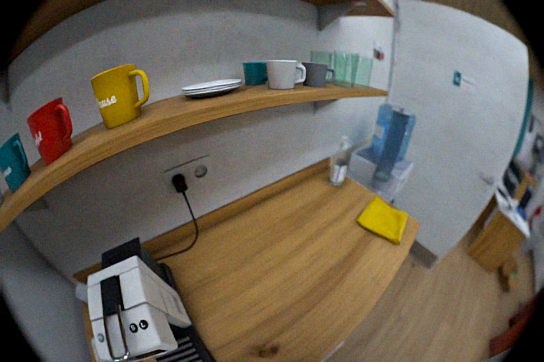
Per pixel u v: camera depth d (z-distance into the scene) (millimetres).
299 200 734
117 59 227
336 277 456
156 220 486
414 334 715
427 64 708
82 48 149
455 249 1219
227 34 351
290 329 344
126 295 194
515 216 534
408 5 544
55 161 123
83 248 328
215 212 605
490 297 541
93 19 124
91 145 141
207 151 498
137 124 178
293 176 781
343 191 773
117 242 416
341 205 702
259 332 338
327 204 710
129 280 218
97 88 145
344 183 821
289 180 778
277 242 570
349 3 335
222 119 477
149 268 297
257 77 363
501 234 682
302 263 504
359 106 887
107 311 152
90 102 230
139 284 217
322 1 367
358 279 442
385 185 771
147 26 227
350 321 343
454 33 409
